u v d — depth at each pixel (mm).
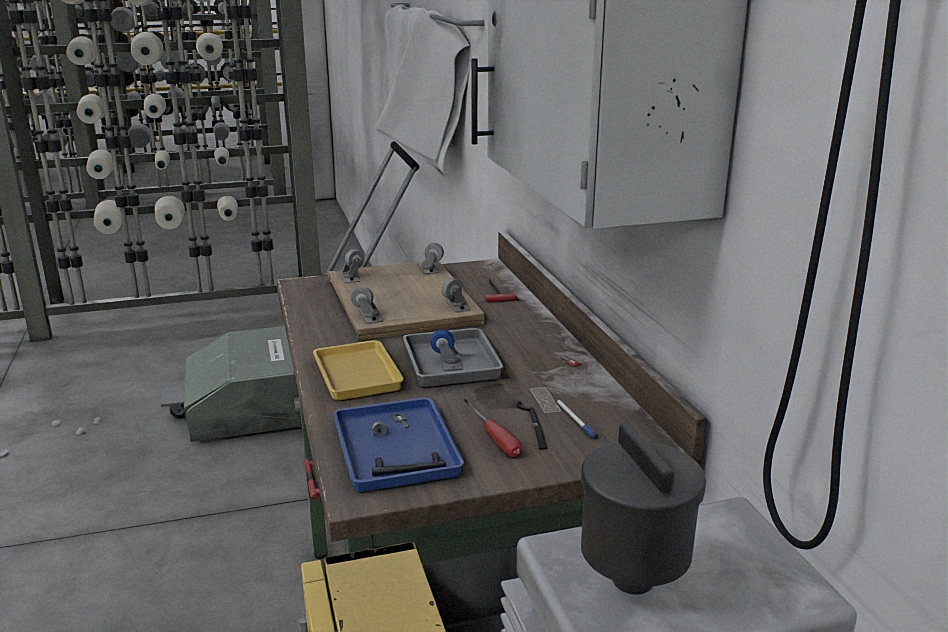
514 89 1501
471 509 1366
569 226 1960
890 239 996
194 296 4146
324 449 1490
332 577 797
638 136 1233
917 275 962
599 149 1224
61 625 2303
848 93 967
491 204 2535
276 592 2430
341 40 5195
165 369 3738
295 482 2939
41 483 2927
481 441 1516
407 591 780
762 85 1201
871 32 988
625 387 1688
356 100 4871
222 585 2456
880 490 1058
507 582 733
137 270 4911
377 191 4506
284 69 4321
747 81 1235
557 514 1511
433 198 3262
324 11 5836
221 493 2877
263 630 2292
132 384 3607
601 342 1779
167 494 2871
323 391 1688
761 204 1235
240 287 4216
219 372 3226
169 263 5023
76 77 5610
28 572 2502
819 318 1137
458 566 1973
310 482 1569
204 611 2357
